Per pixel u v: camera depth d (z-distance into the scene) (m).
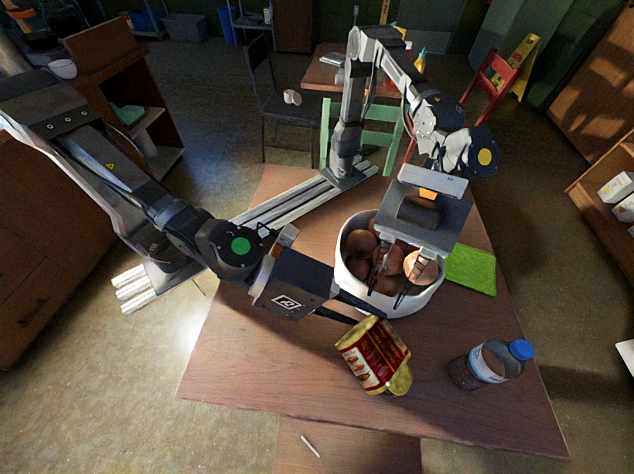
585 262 1.609
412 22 3.790
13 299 1.063
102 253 1.448
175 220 0.351
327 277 0.365
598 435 1.067
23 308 1.103
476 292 0.650
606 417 1.107
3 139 0.946
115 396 1.112
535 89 2.902
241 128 2.502
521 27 2.732
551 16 2.634
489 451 1.026
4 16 4.107
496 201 1.938
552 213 1.872
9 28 4.238
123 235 0.498
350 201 0.845
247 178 2.037
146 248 0.528
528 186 2.056
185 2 3.987
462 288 0.656
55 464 0.973
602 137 2.152
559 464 1.007
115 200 0.468
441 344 0.568
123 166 0.341
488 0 3.443
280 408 0.488
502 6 2.976
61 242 1.222
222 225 0.320
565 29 2.590
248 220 0.783
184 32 3.940
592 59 2.335
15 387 1.124
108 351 1.223
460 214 0.382
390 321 0.598
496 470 0.992
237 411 1.088
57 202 1.182
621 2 2.087
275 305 0.403
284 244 0.418
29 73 0.325
